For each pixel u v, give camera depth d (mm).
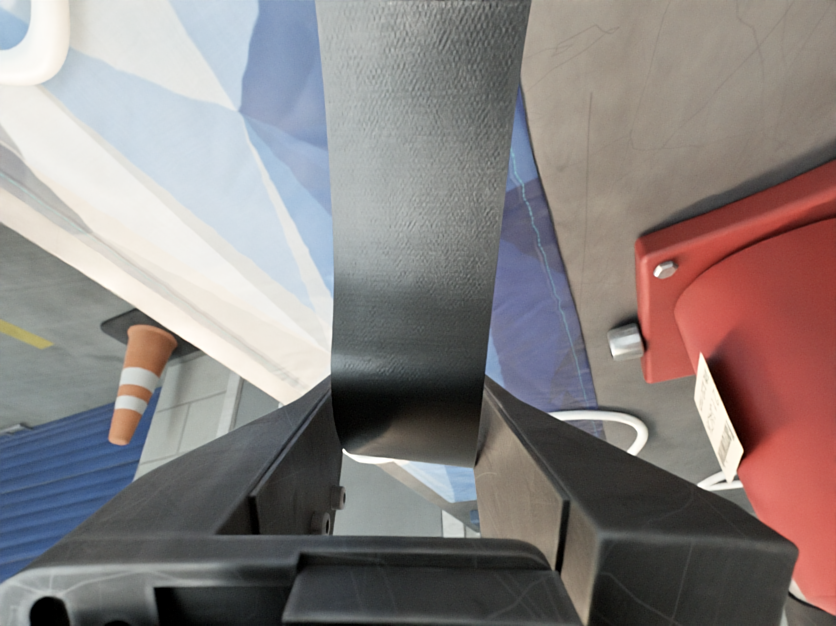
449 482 583
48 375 2061
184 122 191
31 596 51
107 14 168
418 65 81
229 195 218
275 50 169
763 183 219
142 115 190
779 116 197
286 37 166
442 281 94
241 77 177
